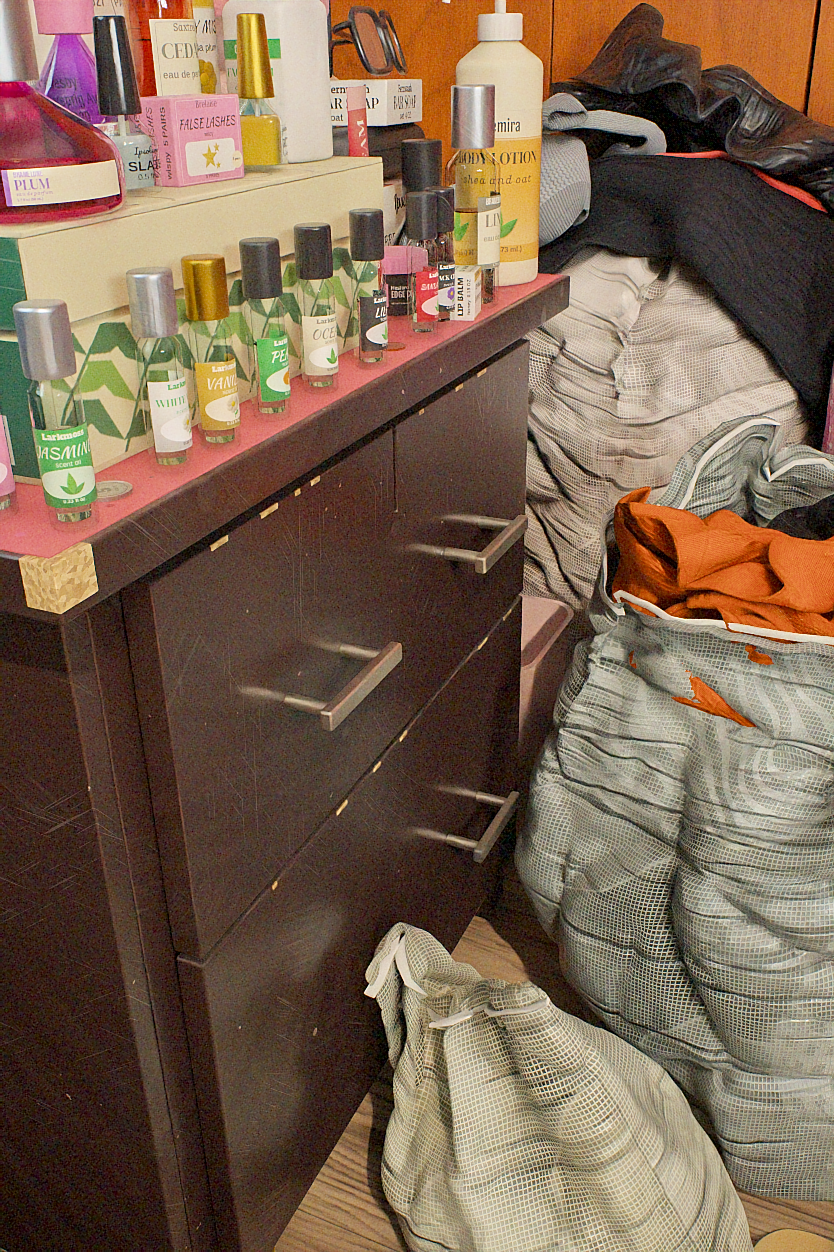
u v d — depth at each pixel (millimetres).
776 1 1266
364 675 641
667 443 1133
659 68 1152
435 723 848
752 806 764
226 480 518
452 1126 769
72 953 578
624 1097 693
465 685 893
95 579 446
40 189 447
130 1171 646
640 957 852
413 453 725
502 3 814
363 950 797
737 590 764
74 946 574
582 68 1379
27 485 498
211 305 503
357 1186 888
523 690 1116
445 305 747
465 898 992
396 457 704
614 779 852
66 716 502
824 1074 802
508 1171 735
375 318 648
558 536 1230
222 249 560
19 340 417
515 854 945
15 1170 704
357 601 689
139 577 473
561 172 1132
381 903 812
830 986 764
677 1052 862
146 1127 618
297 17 631
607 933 867
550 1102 691
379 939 821
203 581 533
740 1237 746
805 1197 865
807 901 745
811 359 1128
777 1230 833
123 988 572
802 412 1182
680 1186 708
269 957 665
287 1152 739
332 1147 809
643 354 1132
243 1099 667
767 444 960
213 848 585
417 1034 806
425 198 689
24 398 477
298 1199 769
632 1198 686
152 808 564
